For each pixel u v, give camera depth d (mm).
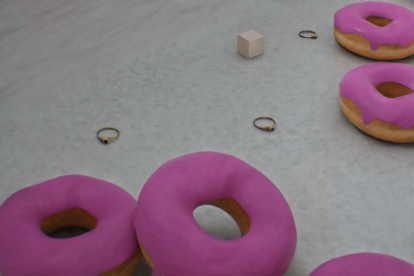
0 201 436
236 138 526
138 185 464
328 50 677
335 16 684
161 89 588
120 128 528
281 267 366
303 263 404
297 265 402
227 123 544
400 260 362
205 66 631
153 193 363
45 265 342
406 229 437
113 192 398
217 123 543
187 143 515
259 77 618
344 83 550
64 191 397
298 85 608
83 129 523
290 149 516
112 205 388
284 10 765
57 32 563
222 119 549
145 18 643
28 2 533
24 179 460
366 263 356
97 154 494
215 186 383
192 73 617
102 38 604
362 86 536
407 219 446
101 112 548
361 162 505
